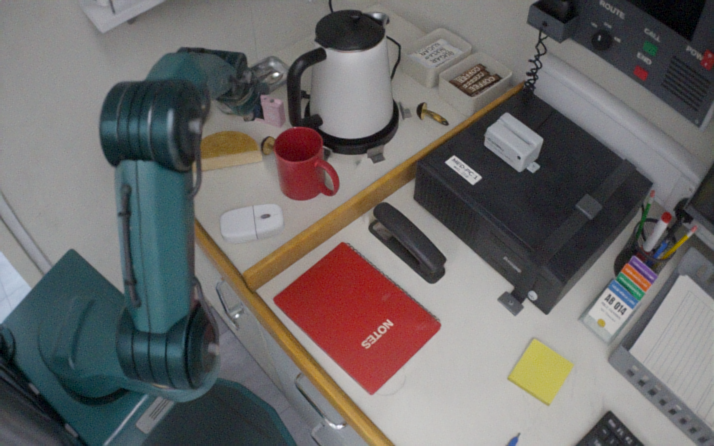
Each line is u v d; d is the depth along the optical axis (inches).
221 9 41.33
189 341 21.90
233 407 48.97
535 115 37.91
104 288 29.84
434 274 34.01
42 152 37.28
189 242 21.98
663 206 35.79
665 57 27.82
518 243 31.52
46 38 32.04
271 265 33.55
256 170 40.00
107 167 42.97
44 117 35.68
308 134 37.43
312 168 36.11
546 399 29.37
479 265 35.24
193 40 41.41
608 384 30.07
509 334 32.33
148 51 39.04
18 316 28.48
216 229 36.95
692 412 26.04
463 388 30.39
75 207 42.82
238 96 29.19
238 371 61.05
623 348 28.78
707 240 34.14
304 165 35.53
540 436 28.45
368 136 40.21
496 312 33.24
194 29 40.78
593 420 28.79
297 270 35.10
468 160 35.32
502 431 28.76
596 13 30.16
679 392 28.53
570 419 28.94
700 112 27.69
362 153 40.71
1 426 17.02
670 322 31.40
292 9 46.43
